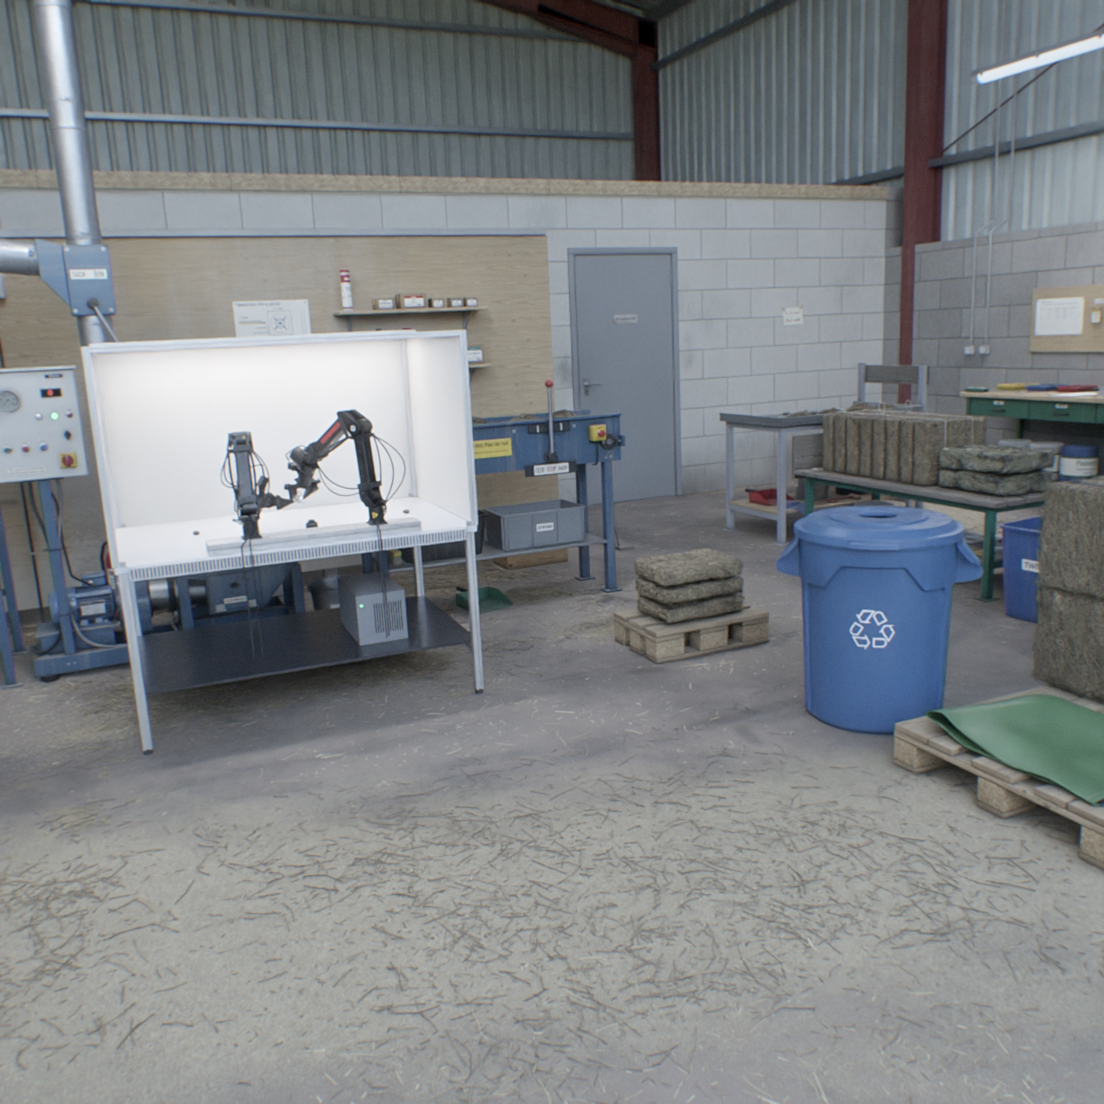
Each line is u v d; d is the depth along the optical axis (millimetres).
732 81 11569
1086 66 7547
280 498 4008
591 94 12903
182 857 2907
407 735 3738
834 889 2588
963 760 3027
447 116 12187
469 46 12135
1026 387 7678
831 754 3402
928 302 8886
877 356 9466
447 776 3371
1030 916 2431
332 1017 2184
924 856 2726
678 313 8496
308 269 5776
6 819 3201
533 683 4234
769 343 8942
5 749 3779
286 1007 2224
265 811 3177
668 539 7008
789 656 4425
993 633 4611
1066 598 3422
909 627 3432
